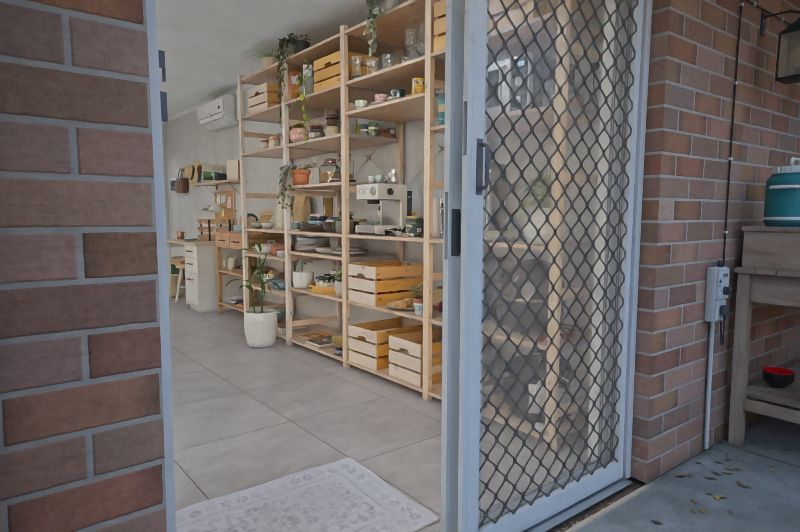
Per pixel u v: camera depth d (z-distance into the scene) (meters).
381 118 3.771
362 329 3.652
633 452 2.251
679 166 2.185
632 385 2.222
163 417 1.097
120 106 0.950
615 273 2.104
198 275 5.844
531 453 1.867
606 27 1.939
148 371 1.011
